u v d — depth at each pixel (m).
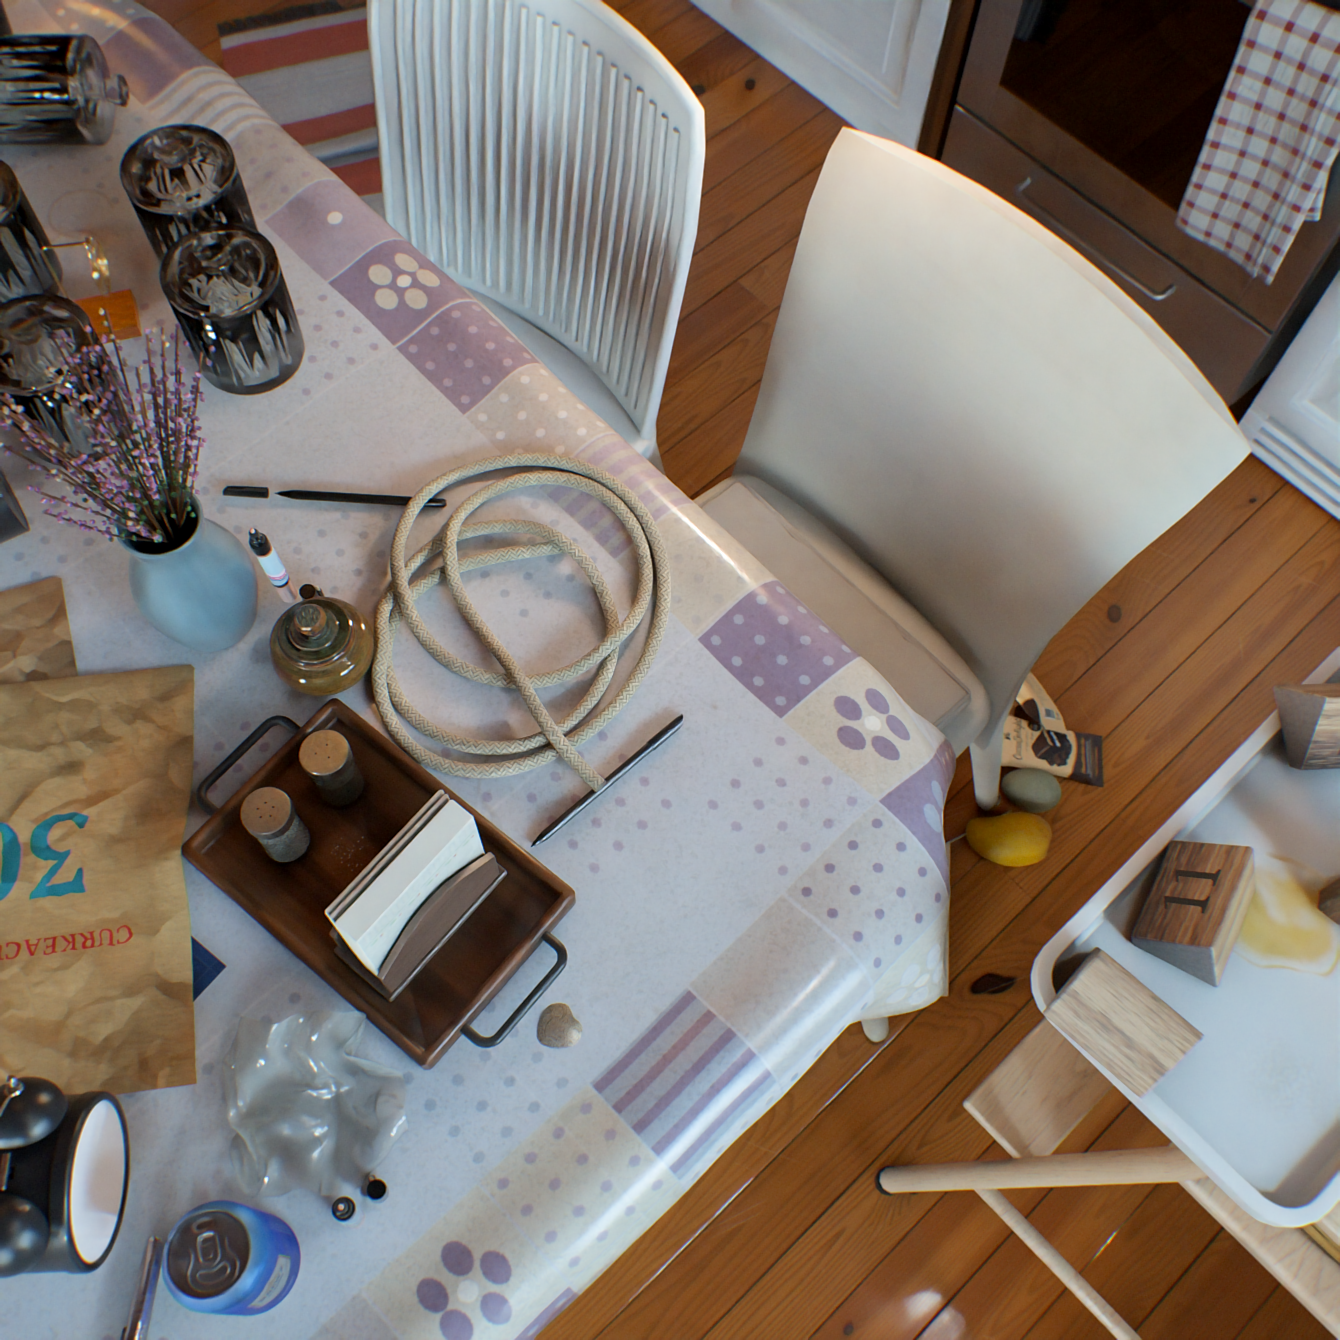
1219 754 1.965
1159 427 1.199
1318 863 1.110
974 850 1.883
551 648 1.182
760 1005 1.047
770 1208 1.704
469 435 1.271
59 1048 1.032
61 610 1.188
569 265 1.584
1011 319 1.267
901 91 2.242
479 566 1.208
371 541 1.223
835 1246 1.687
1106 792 1.939
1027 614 1.375
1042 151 2.083
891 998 1.128
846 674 1.164
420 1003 1.048
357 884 0.964
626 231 1.468
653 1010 1.055
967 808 1.926
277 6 2.562
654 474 1.254
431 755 1.127
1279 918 1.090
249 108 1.425
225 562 1.098
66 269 1.345
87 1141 0.921
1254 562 2.097
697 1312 1.655
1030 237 1.232
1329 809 1.129
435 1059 1.022
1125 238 2.068
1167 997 1.063
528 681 1.145
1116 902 1.093
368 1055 1.038
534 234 1.597
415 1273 0.973
